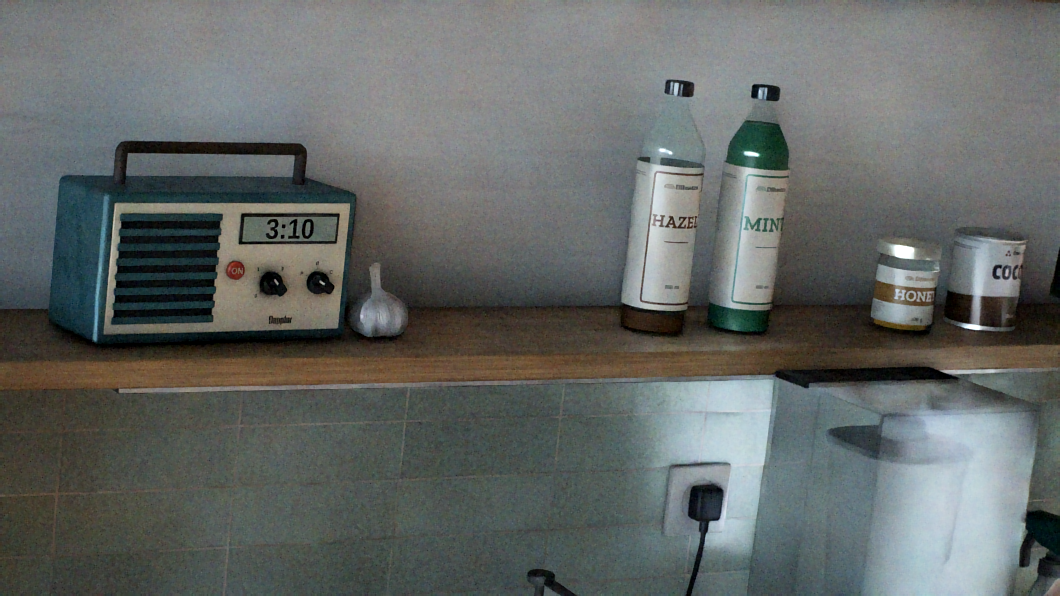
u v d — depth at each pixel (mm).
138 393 2610
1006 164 3420
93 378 2562
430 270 3009
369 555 3032
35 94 2726
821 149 3260
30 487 2800
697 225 2993
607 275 3134
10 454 2781
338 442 2982
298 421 2951
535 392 3105
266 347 2703
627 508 3206
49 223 2762
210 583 2934
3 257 2743
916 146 3337
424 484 3051
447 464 3062
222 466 2913
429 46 2952
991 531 3523
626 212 3131
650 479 3215
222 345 2690
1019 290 3265
